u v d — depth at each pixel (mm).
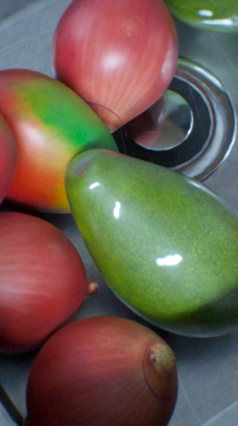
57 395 506
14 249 529
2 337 534
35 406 518
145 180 536
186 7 624
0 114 533
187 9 625
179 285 530
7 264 525
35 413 519
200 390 575
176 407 572
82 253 605
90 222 537
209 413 571
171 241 527
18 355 581
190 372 579
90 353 508
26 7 667
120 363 504
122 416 501
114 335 514
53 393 508
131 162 540
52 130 558
